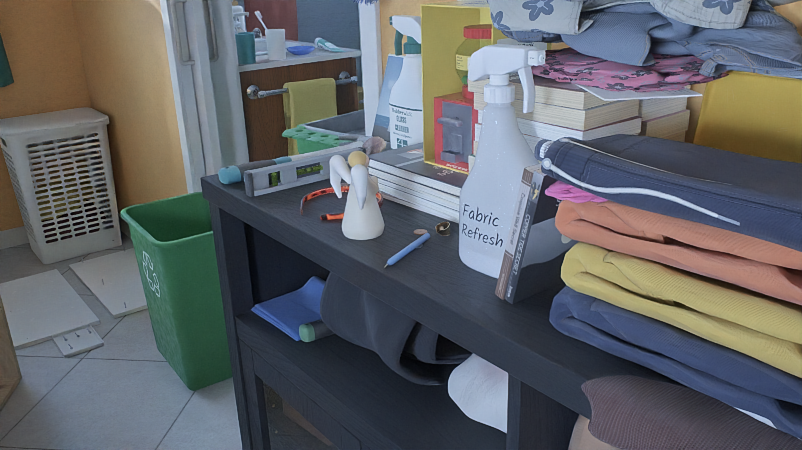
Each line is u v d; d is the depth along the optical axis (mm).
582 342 706
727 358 576
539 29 820
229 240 1294
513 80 877
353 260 920
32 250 3270
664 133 907
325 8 4764
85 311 2651
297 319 1307
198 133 2490
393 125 1294
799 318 521
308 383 1155
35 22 3146
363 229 968
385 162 1116
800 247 499
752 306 547
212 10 2377
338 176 981
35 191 3123
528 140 871
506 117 803
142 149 2929
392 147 1316
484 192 821
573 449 800
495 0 862
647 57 780
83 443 1950
